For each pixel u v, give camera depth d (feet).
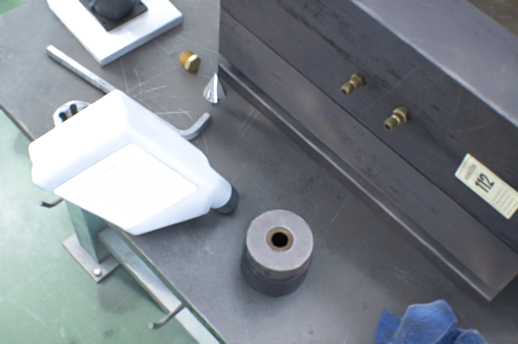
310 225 3.185
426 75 2.406
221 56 3.656
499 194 2.488
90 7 3.677
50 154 2.600
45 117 3.407
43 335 5.263
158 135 2.649
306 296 3.012
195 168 2.817
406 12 2.442
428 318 2.773
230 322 2.937
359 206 3.248
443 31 2.406
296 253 2.823
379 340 2.905
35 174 2.583
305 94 3.064
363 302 3.011
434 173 2.704
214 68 3.613
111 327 5.322
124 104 2.518
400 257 3.127
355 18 2.508
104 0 3.530
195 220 3.168
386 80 2.585
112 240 5.110
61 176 2.571
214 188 2.941
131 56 3.625
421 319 2.779
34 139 3.345
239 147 3.377
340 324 2.956
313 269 3.077
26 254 5.585
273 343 2.901
